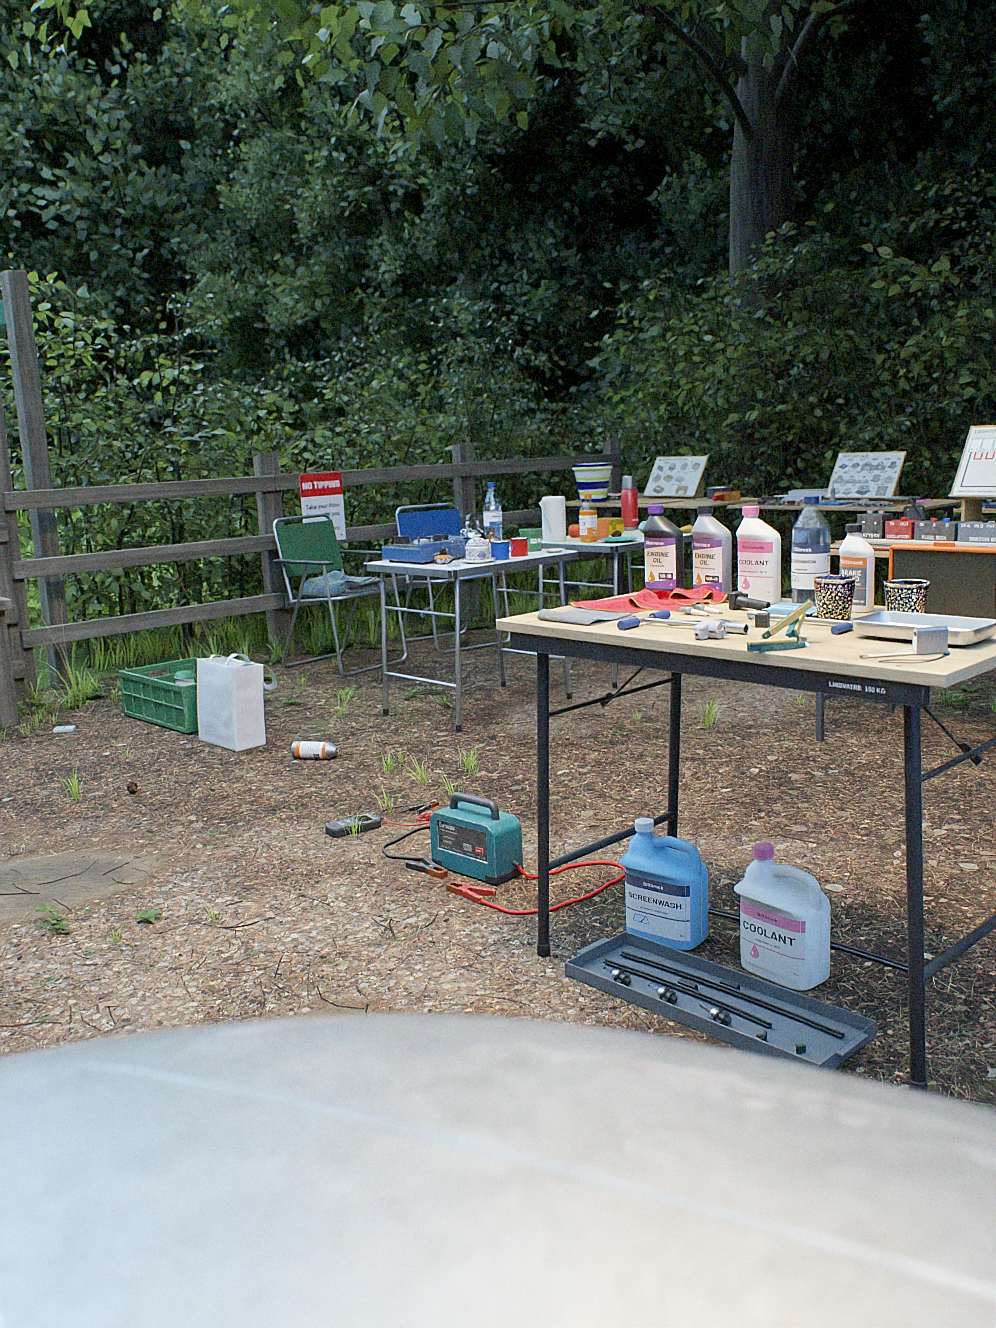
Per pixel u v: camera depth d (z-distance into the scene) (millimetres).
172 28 17482
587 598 8462
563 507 5730
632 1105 510
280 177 14851
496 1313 350
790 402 8126
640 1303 350
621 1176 437
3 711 5288
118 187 17360
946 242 10932
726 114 10623
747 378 8953
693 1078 550
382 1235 402
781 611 2468
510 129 12108
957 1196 412
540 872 2694
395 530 7199
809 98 10836
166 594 6566
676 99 11410
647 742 4567
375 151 14073
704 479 8762
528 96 7021
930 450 7818
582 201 13285
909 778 2010
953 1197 411
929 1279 354
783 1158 448
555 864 2717
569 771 4231
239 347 17160
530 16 6765
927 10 10523
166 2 17432
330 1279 377
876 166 10826
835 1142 464
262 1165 466
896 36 10749
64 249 18453
